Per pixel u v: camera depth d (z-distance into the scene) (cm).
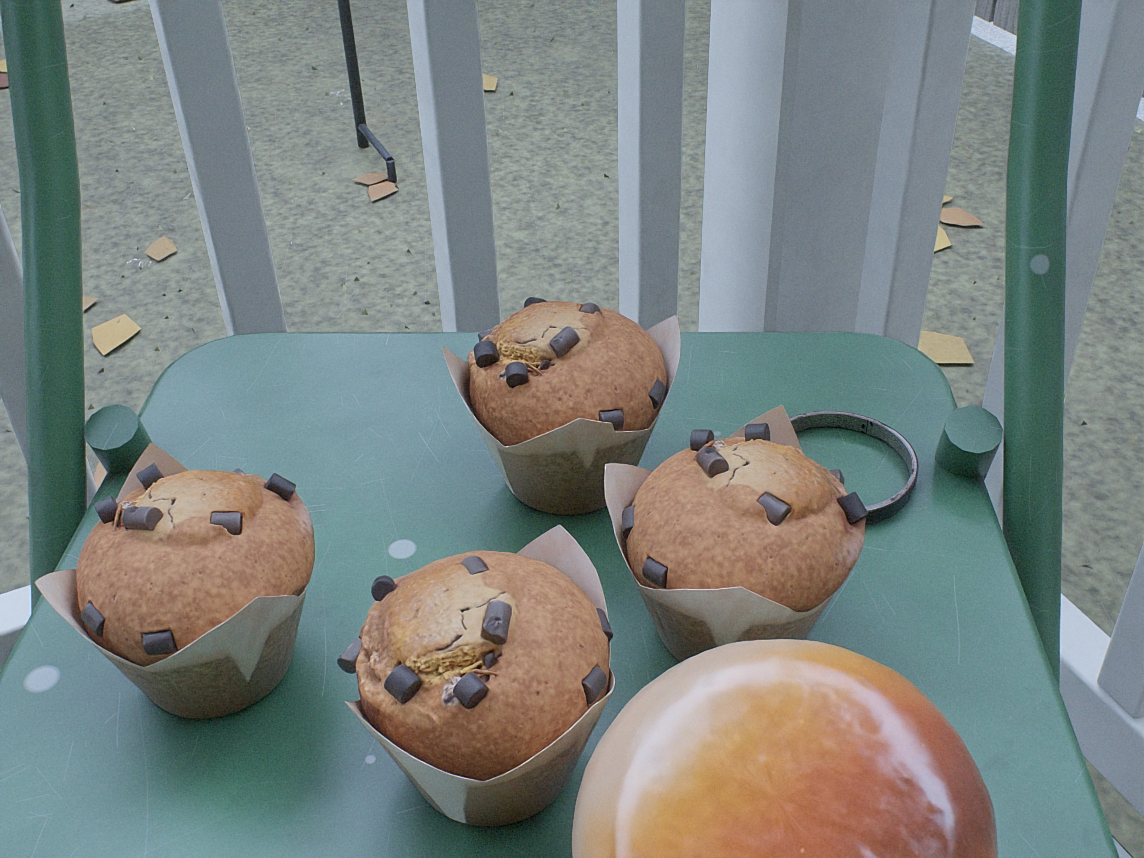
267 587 39.2
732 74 84.9
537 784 36.7
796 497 39.7
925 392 54.9
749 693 31.5
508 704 34.8
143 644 38.1
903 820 29.2
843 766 30.1
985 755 40.2
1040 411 48.4
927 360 56.7
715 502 39.9
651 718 31.7
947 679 42.7
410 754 35.7
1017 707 41.7
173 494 40.4
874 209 80.7
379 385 56.5
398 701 35.2
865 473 50.9
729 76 85.3
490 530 49.0
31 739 41.9
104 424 51.6
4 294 68.7
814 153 83.4
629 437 46.3
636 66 78.4
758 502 39.4
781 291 89.1
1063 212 47.9
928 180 77.6
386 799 39.7
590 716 34.9
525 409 45.7
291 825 39.0
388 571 47.5
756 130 84.2
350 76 170.6
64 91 49.4
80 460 51.5
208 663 39.0
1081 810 38.6
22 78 48.5
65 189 49.9
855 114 83.0
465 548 48.3
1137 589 69.0
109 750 41.5
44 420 50.5
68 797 40.1
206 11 65.0
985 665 43.1
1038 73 46.6
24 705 43.0
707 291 97.5
